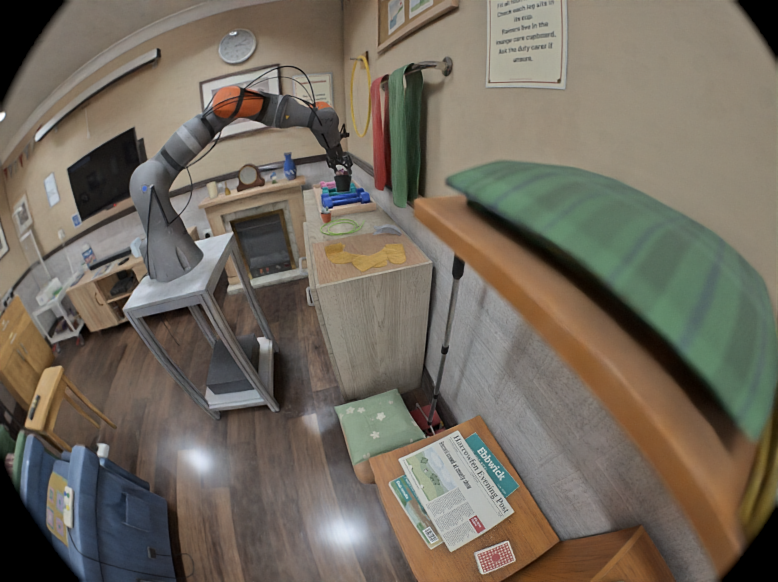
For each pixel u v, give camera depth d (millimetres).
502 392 664
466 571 337
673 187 187
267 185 1774
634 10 107
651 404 71
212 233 1728
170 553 358
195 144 634
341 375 1048
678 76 114
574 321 118
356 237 1042
